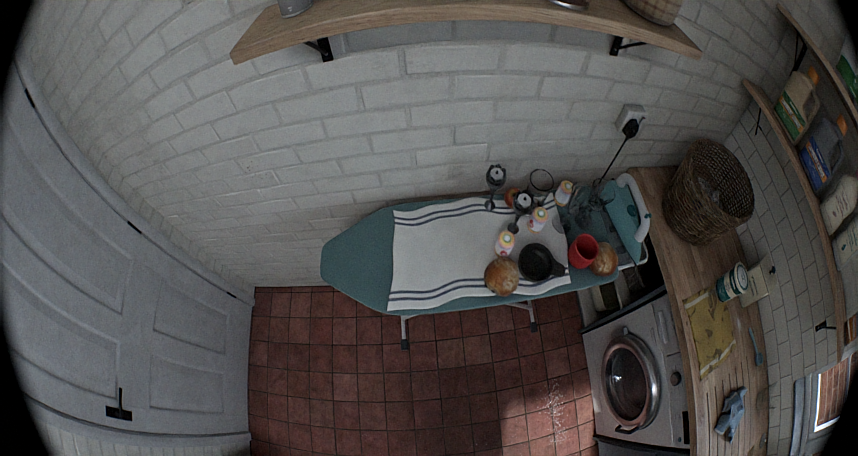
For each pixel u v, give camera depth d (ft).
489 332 4.996
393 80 1.968
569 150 2.756
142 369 1.907
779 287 1.505
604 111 2.303
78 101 0.970
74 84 0.811
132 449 1.090
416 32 1.662
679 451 1.686
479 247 2.693
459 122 2.362
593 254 2.410
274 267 4.564
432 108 2.214
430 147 2.596
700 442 1.345
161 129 1.784
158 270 2.689
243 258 4.216
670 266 2.376
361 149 2.514
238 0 1.205
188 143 2.025
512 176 3.060
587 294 4.839
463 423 4.189
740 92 1.848
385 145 2.505
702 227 2.144
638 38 1.116
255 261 4.331
